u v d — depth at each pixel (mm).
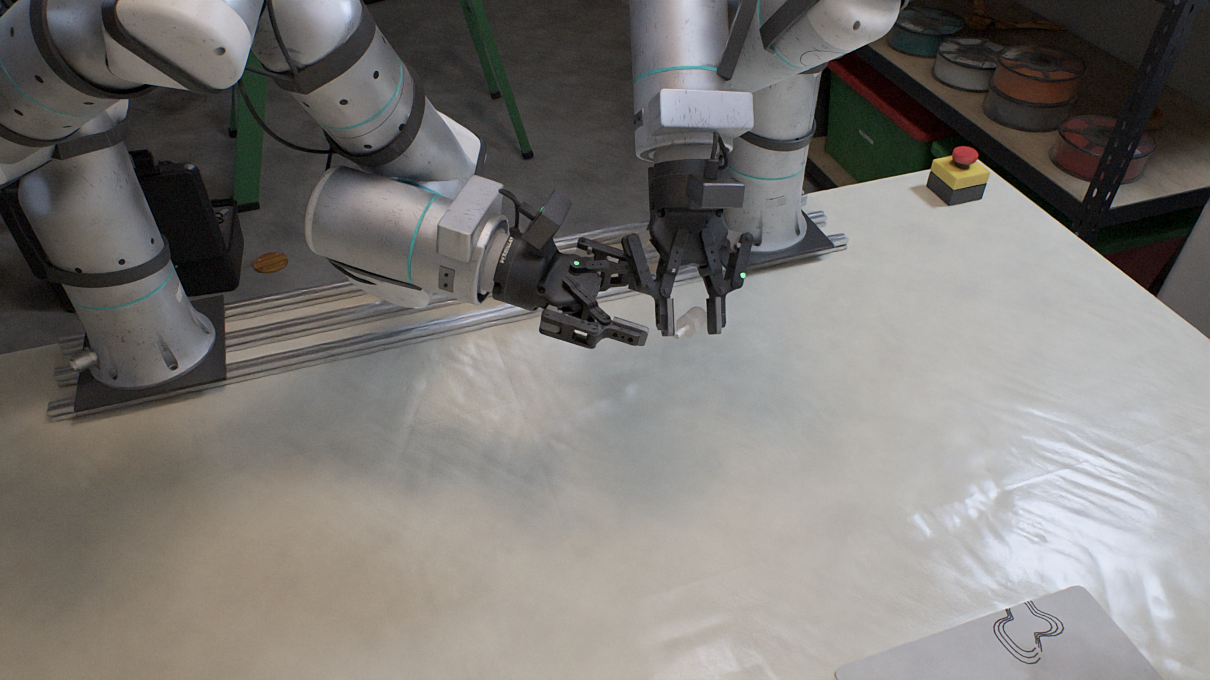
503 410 1140
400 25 4033
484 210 869
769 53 862
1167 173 1968
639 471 1063
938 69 2313
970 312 1283
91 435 1110
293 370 1197
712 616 918
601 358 1213
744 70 903
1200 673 869
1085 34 2529
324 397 1159
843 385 1171
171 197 2287
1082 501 1027
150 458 1082
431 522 1008
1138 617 915
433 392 1165
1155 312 1281
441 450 1089
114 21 622
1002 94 2104
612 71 3667
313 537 994
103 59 688
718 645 893
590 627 909
